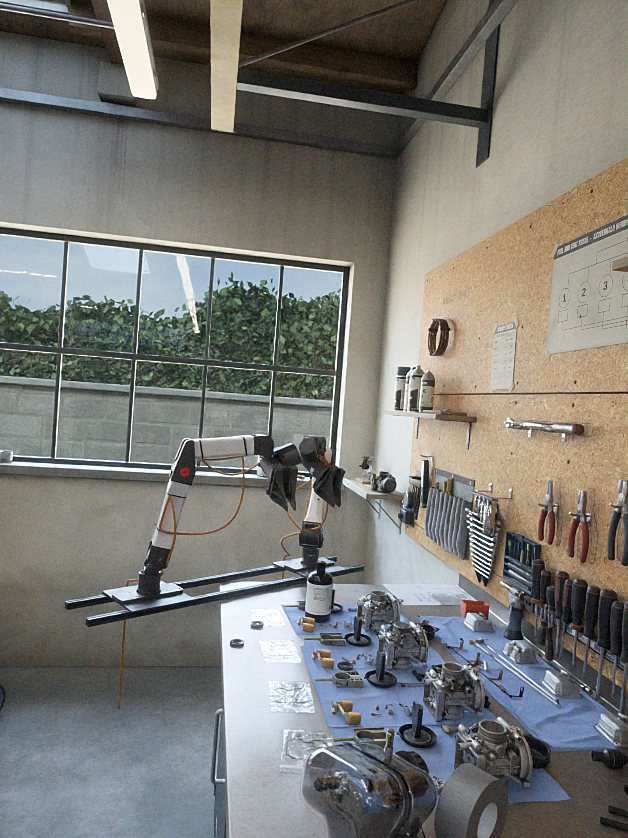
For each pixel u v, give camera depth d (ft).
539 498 5.378
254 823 2.861
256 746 3.498
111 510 10.607
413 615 5.946
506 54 6.921
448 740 3.711
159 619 10.817
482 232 7.230
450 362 7.632
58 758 7.942
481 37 7.408
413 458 8.760
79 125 10.273
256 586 6.282
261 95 10.750
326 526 11.252
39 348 10.684
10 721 8.723
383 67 10.152
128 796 7.301
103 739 8.448
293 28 9.688
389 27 9.584
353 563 11.365
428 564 8.208
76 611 10.577
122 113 10.223
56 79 10.185
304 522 7.100
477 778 2.739
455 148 8.287
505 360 6.177
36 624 10.476
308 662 4.682
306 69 9.995
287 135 10.690
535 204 6.036
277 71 10.652
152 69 7.746
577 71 5.459
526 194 6.232
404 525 9.302
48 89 10.170
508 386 6.076
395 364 10.350
